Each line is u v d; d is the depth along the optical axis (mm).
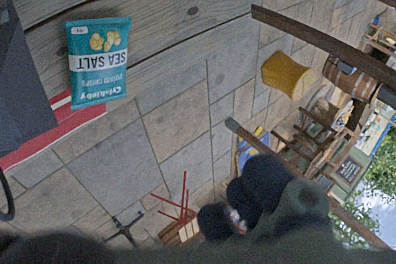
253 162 63
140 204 2330
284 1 1963
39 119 232
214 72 1928
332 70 3340
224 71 2002
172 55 987
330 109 3866
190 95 1903
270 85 2447
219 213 81
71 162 1498
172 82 1700
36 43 374
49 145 822
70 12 385
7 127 173
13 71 185
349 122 5953
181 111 1944
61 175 1496
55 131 800
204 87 1957
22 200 1371
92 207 1882
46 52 396
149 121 1770
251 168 62
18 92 195
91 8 405
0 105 175
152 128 1834
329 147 3063
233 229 79
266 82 2456
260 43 2099
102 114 912
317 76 3532
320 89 3856
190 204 3104
